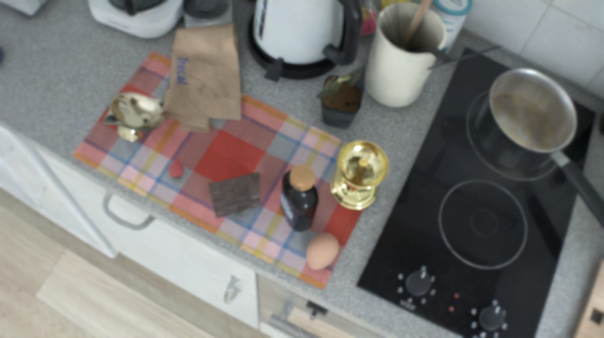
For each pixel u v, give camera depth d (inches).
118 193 33.26
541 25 36.31
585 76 37.89
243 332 63.50
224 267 39.74
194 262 43.83
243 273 38.34
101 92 35.70
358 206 33.02
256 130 35.19
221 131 34.96
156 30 37.05
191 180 33.33
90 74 36.28
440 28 32.90
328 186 33.82
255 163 34.14
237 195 30.36
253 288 41.10
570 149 36.27
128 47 37.49
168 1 37.50
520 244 32.85
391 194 33.97
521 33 37.87
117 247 59.65
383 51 32.63
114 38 37.77
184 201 32.68
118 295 64.12
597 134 37.32
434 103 37.24
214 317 64.02
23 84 35.56
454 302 30.95
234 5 39.82
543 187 34.76
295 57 35.69
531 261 32.39
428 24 33.86
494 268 32.04
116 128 34.51
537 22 36.28
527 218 33.67
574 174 31.68
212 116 34.70
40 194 46.08
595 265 32.75
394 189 34.14
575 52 36.61
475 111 36.97
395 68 33.03
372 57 34.44
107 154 33.66
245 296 45.55
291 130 35.39
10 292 62.78
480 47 39.88
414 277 30.63
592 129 37.23
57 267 64.88
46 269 64.61
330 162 34.58
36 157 40.45
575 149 36.31
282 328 36.90
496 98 37.39
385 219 33.20
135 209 38.33
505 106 37.15
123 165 33.37
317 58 36.23
